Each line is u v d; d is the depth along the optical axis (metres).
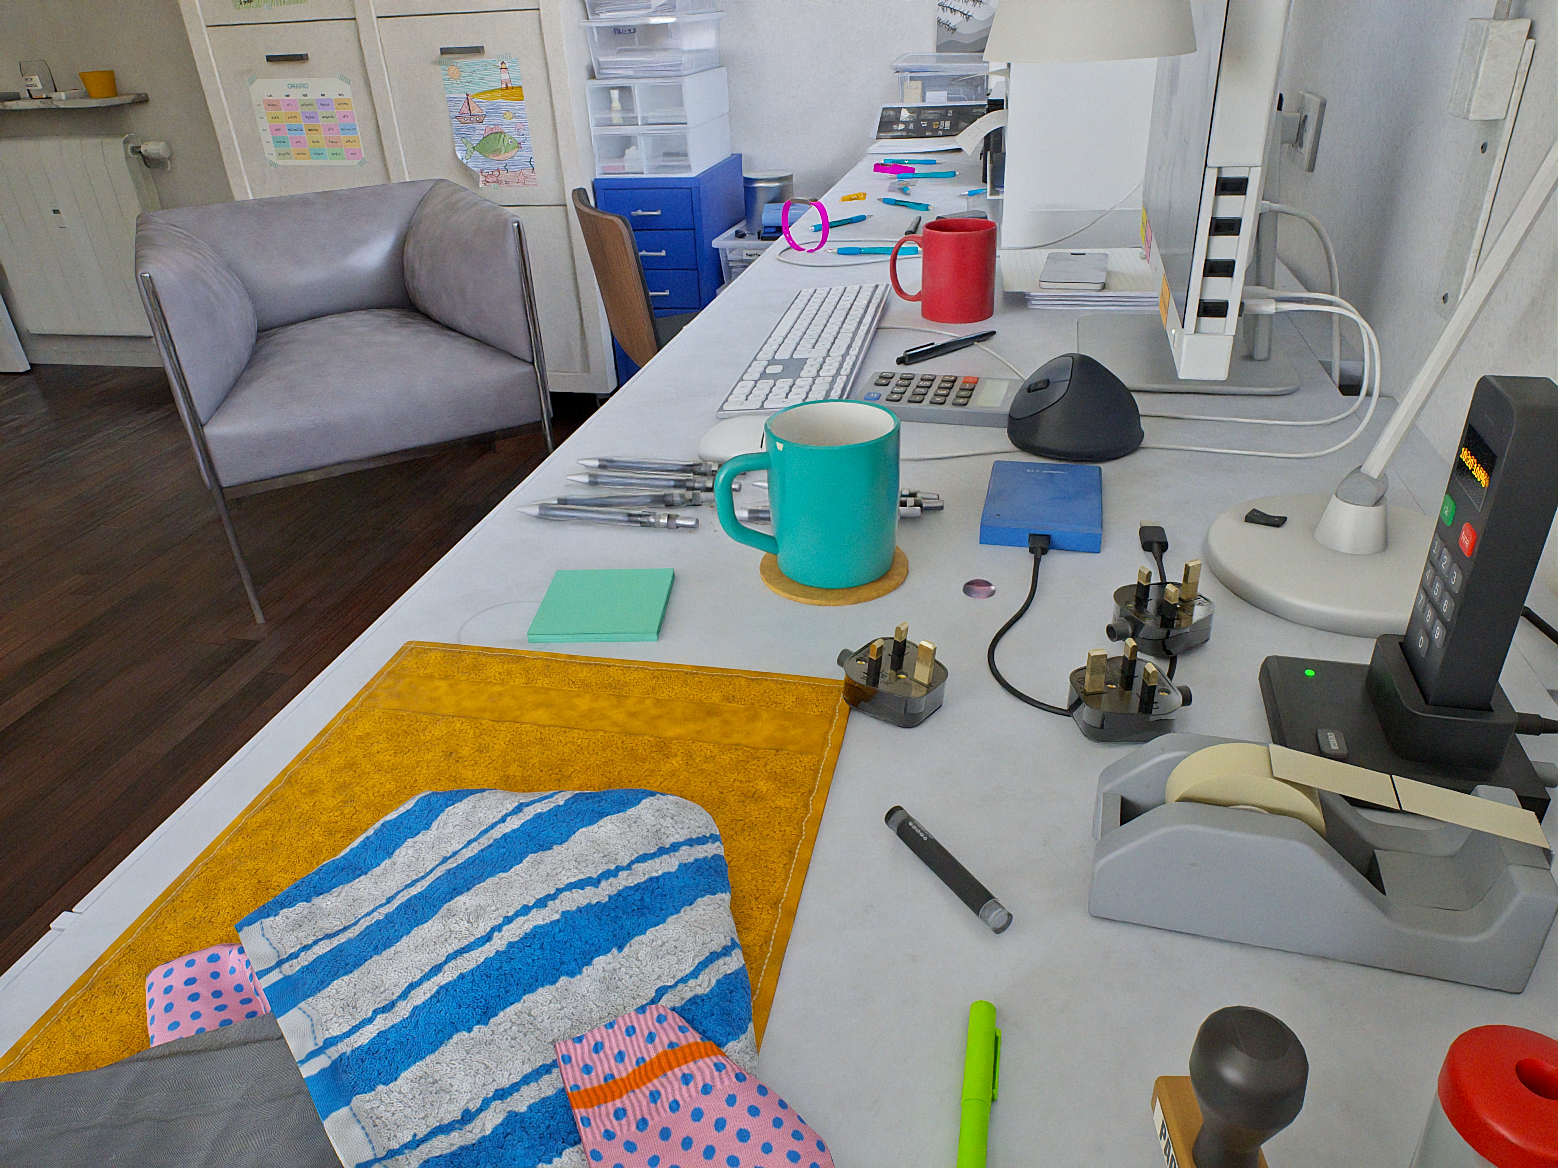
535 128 2.625
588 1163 0.316
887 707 0.524
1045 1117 0.345
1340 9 1.146
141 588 2.320
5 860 1.577
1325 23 1.205
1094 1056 0.363
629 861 0.408
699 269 2.748
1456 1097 0.286
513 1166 0.311
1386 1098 0.345
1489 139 0.725
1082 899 0.425
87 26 3.260
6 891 1.520
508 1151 0.315
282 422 2.024
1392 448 0.595
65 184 3.410
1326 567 0.611
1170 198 0.898
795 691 0.554
